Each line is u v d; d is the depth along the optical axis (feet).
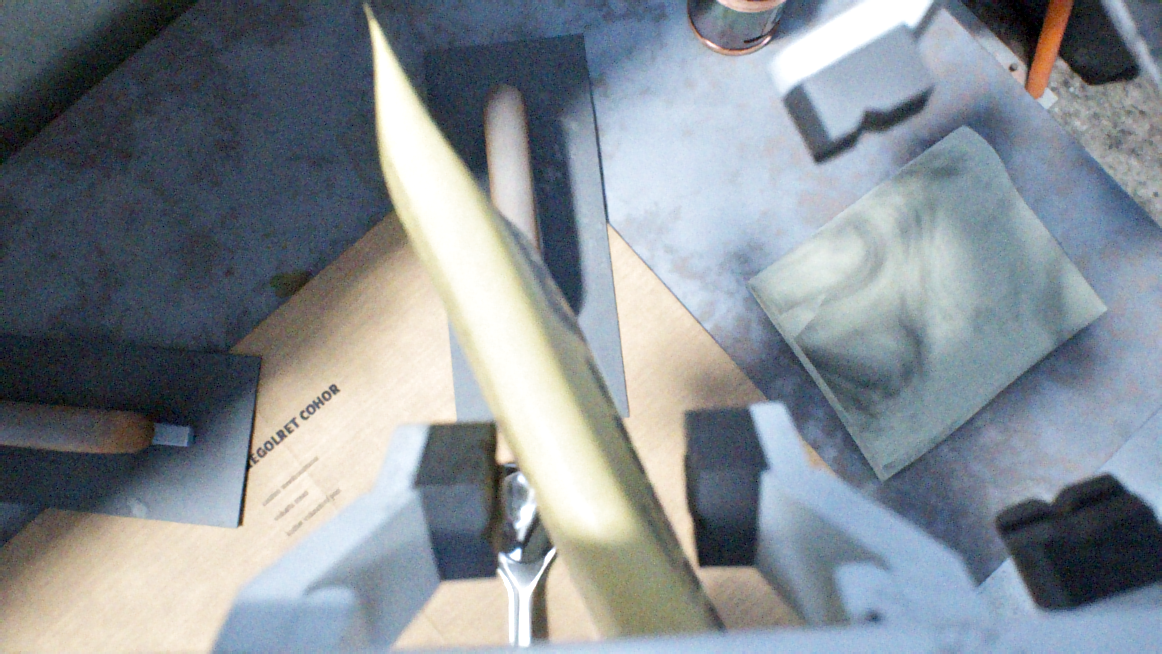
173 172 1.564
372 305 1.507
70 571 1.455
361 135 1.566
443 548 0.332
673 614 0.307
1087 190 1.526
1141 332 1.489
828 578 0.289
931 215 1.472
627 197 1.540
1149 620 0.201
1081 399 1.476
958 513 1.454
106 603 1.447
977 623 0.207
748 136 1.551
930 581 0.247
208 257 1.541
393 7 1.599
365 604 0.296
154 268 1.541
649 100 1.564
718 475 0.311
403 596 0.317
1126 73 4.447
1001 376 1.466
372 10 1.599
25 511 1.486
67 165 1.571
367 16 1.598
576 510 0.316
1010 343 1.473
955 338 1.476
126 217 1.555
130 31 1.751
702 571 1.435
